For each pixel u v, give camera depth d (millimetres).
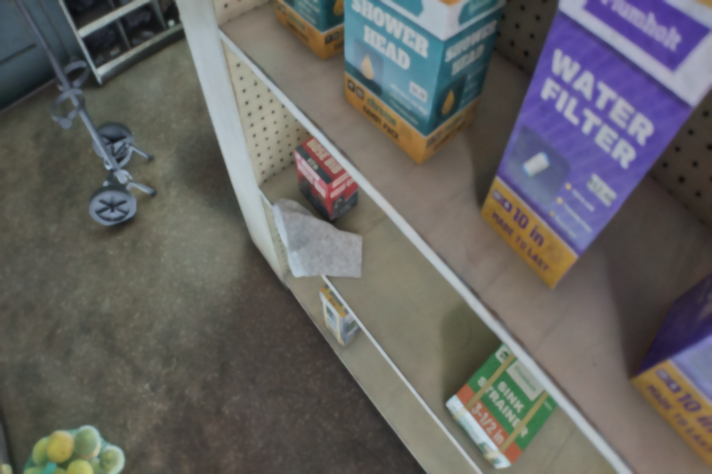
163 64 1872
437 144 422
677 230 388
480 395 571
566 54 231
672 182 407
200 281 1276
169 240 1353
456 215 393
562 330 332
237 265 1309
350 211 835
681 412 268
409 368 673
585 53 219
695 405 253
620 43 197
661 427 285
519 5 470
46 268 1281
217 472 987
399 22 333
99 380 1093
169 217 1402
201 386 1105
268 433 1047
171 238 1357
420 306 731
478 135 450
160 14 1802
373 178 415
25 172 1517
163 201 1438
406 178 415
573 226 295
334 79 495
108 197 1277
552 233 318
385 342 696
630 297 347
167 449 1008
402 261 778
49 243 1335
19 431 995
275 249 1073
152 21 1960
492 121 463
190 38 732
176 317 1210
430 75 339
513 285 355
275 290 1267
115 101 1737
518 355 336
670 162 399
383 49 370
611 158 238
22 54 1639
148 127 1640
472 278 358
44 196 1449
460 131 449
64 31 1709
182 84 1784
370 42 380
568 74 237
